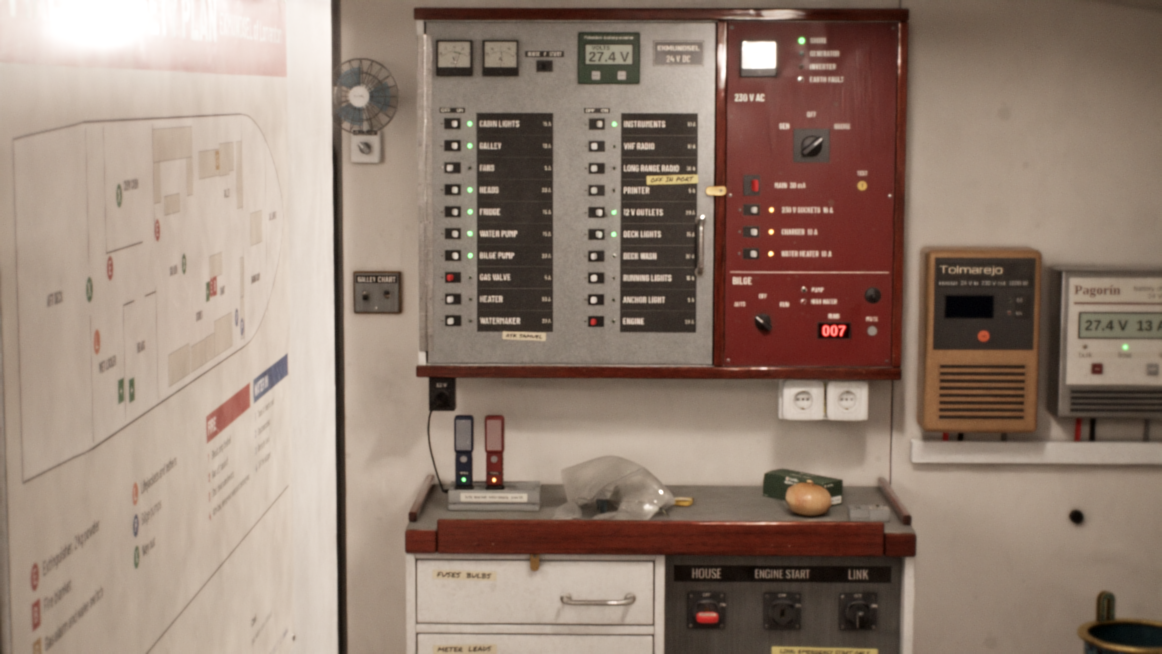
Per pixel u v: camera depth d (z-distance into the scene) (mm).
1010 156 4058
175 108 939
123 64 840
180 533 955
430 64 3884
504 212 3915
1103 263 4079
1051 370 4074
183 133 957
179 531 952
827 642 3787
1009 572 4155
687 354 3940
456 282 3931
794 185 3899
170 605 934
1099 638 3909
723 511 3884
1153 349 3995
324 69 1443
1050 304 4090
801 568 3771
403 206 4091
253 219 1143
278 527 1232
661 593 3732
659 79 3880
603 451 4142
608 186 3905
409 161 4081
